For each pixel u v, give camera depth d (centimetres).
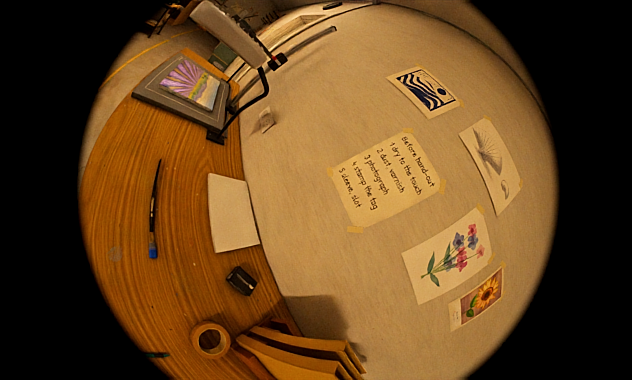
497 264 12.1
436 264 23.2
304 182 43.5
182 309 12.1
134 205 11.9
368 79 37.9
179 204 25.0
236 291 28.0
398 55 32.8
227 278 27.4
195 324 12.1
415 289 24.2
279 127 52.5
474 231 19.3
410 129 30.7
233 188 46.1
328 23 56.3
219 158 46.4
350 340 27.9
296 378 8.4
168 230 19.3
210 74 49.6
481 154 19.6
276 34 108.9
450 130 25.1
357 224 34.6
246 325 22.6
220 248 30.5
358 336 27.3
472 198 21.0
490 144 17.6
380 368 18.4
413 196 29.1
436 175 26.7
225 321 18.9
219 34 10.5
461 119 23.0
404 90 31.6
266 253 47.2
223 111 54.5
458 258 20.4
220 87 57.0
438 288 21.1
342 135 39.9
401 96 32.4
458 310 15.1
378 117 35.4
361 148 36.9
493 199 16.8
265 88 32.4
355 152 37.5
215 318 17.4
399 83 32.4
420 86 29.1
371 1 38.1
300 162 45.2
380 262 30.5
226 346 12.4
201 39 124.7
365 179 35.2
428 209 27.1
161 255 14.9
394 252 29.4
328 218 38.6
